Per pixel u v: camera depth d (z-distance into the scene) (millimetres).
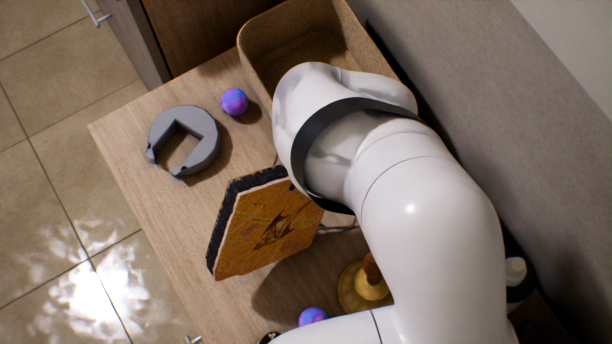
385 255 463
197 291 957
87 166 1917
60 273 1818
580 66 453
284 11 1003
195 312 948
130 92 1989
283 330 936
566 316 937
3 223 1869
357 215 522
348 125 552
